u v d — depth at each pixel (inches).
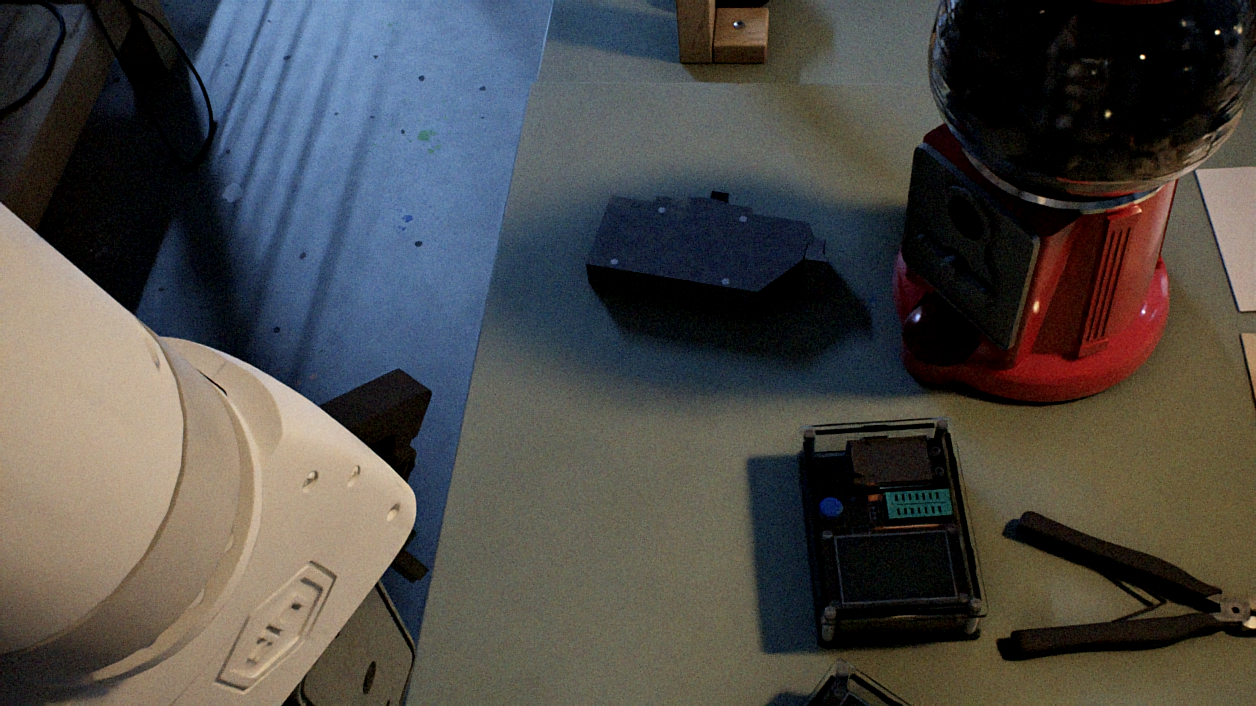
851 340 28.95
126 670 10.73
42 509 8.19
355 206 79.55
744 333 29.33
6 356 7.48
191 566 10.21
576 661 25.27
